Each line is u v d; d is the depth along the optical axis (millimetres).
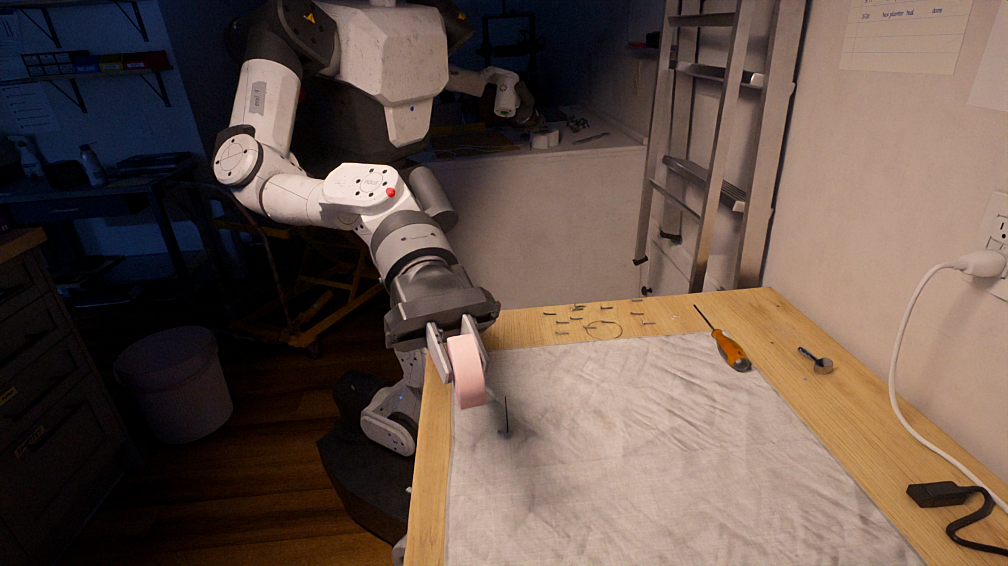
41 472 1424
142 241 3115
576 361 872
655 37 1495
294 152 3736
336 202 630
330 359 2371
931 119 679
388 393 1560
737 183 1199
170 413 1861
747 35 920
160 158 2739
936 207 683
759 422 717
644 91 1777
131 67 2511
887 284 778
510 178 1807
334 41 921
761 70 1061
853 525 567
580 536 577
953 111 647
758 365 833
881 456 651
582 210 1876
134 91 2754
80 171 2581
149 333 2700
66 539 1553
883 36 744
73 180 2552
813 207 934
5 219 1400
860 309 839
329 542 1511
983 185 617
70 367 1552
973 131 624
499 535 584
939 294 690
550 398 790
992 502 576
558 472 661
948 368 686
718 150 1008
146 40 2650
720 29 1215
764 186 1013
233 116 790
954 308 670
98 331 2755
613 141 1871
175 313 2885
